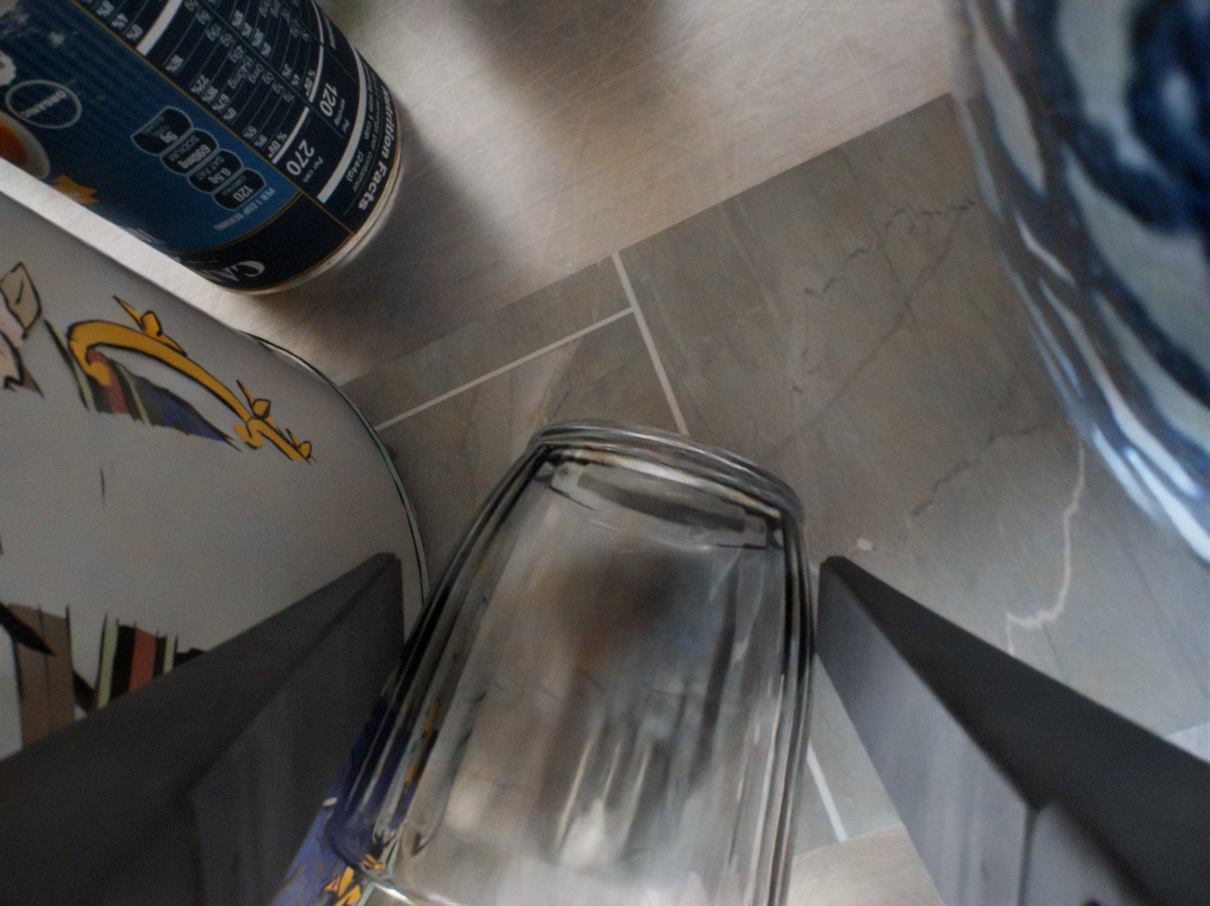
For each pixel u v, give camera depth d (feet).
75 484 0.412
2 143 0.672
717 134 0.799
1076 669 0.595
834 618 0.496
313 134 0.791
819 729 0.635
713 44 0.825
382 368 0.836
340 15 0.990
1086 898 0.239
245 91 0.717
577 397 0.764
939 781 0.337
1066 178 0.217
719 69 0.816
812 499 0.679
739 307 0.739
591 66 0.863
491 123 0.884
